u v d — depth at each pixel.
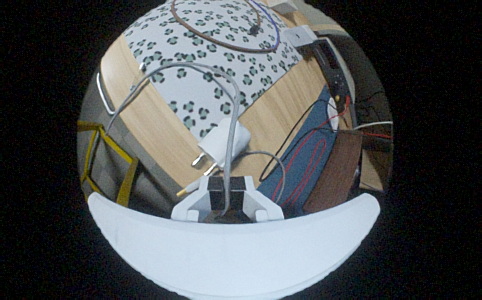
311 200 0.286
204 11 0.137
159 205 0.959
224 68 0.171
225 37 0.165
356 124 0.506
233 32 0.170
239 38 0.176
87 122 0.349
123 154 0.692
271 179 0.233
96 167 0.636
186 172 0.164
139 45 0.105
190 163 0.166
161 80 0.134
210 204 0.090
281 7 0.189
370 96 0.359
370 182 0.413
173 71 0.139
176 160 0.157
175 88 0.144
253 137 0.208
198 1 0.123
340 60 0.245
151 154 0.141
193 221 0.062
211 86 0.165
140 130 0.132
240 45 0.179
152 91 0.133
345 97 0.310
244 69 0.186
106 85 0.095
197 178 0.171
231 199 0.089
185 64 0.141
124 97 0.115
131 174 0.511
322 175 0.315
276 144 0.234
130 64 0.109
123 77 0.109
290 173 0.259
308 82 0.278
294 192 0.269
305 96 0.271
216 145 0.139
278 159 0.228
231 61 0.175
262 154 0.220
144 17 0.080
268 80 0.210
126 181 0.408
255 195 0.082
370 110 0.426
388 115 0.268
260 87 0.203
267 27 0.203
